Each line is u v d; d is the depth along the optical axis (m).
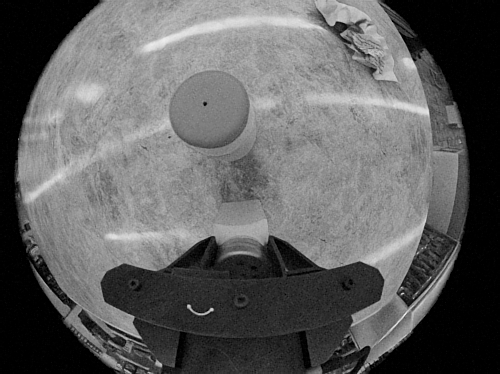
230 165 0.175
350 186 0.179
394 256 0.210
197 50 0.148
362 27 0.096
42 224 0.208
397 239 0.201
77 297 0.278
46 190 0.183
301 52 0.147
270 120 0.166
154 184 0.179
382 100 0.155
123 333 1.593
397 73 0.140
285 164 0.174
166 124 0.166
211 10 0.132
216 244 0.118
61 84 0.135
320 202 0.183
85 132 0.163
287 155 0.173
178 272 0.051
